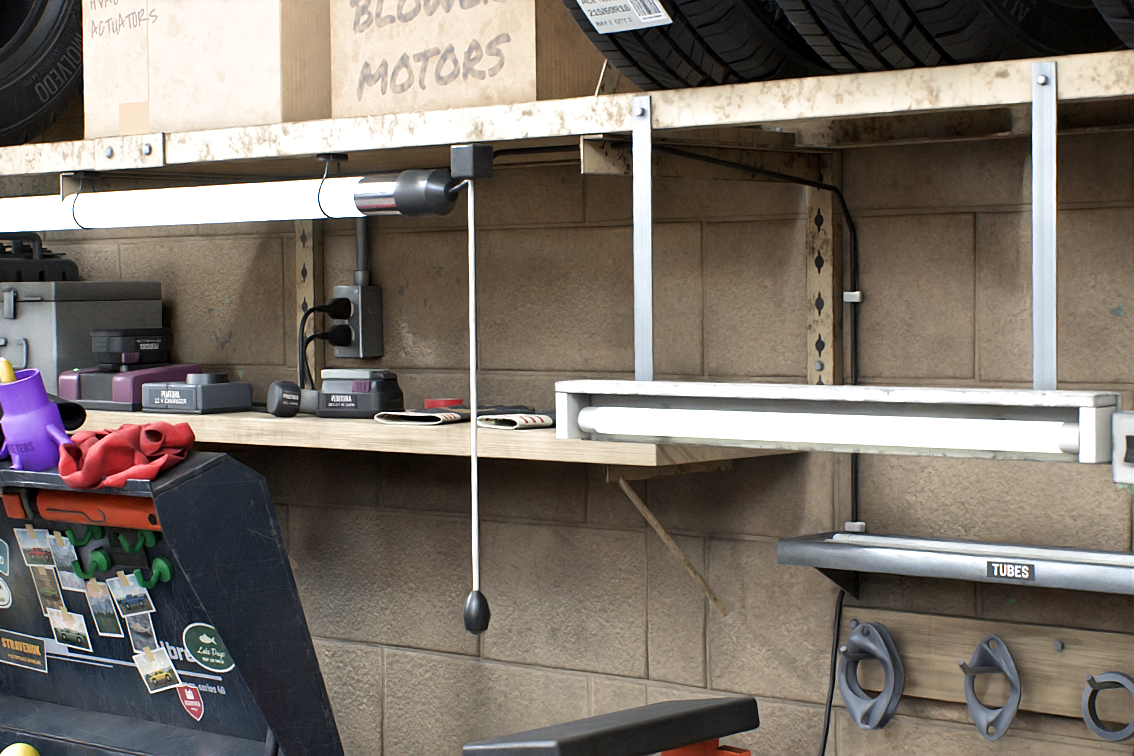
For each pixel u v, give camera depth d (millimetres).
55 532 3198
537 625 3200
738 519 2959
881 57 2225
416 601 3359
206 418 3192
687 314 3003
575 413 2468
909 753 2798
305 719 2927
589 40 2642
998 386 2699
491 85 2635
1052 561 2515
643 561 3068
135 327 3615
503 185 3214
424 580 3346
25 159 3182
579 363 3131
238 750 3060
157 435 2821
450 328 3293
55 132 3902
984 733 2662
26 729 3300
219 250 3627
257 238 3568
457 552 3299
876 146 2798
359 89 2799
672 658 3040
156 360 3452
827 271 2826
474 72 2654
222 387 3277
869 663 2805
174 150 2965
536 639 3203
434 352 3316
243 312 3593
